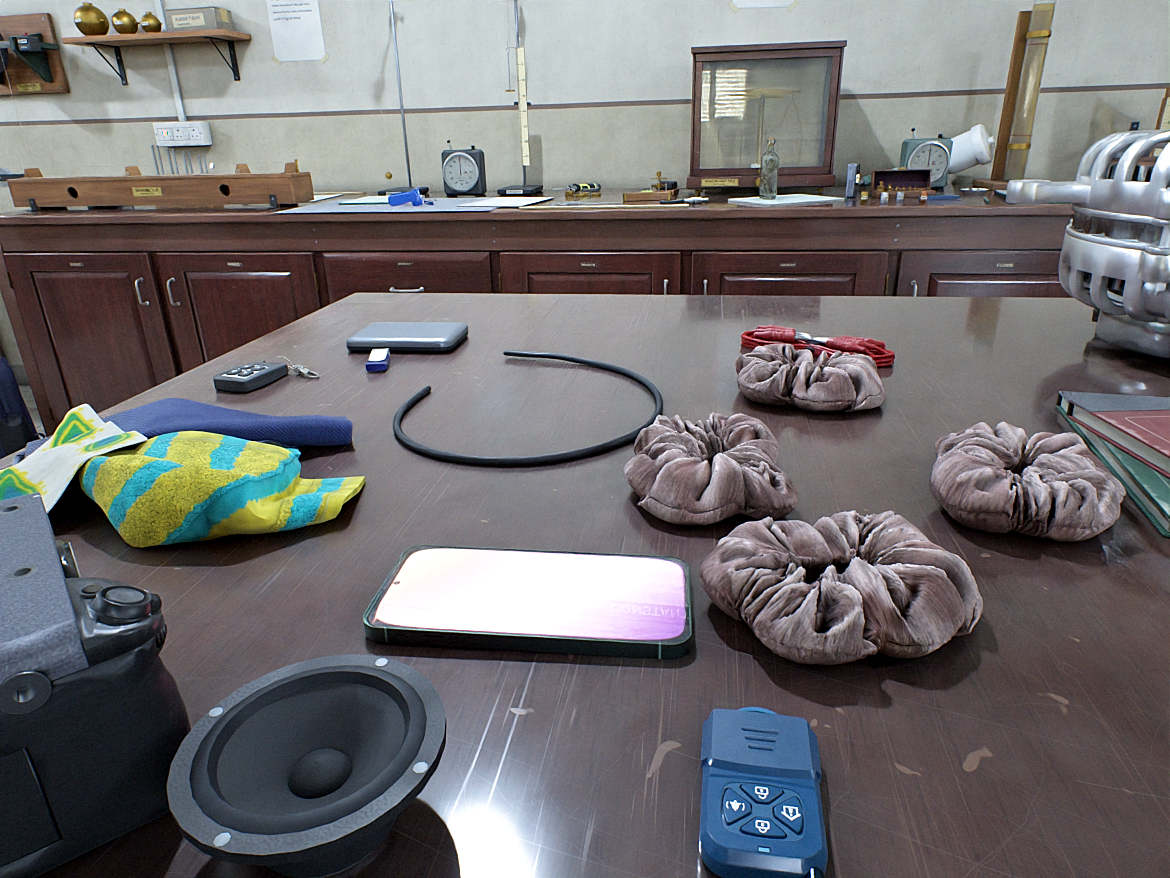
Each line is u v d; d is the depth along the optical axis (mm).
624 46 2751
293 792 235
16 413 2756
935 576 324
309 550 416
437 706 249
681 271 2253
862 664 317
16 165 3307
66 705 224
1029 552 395
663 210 2174
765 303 955
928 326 829
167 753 249
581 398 638
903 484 472
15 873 228
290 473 467
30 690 219
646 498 437
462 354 773
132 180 2592
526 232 2276
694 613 353
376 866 235
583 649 326
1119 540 404
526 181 2985
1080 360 700
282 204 2557
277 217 2364
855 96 2693
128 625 233
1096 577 372
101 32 2928
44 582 247
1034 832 241
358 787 227
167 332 2597
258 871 235
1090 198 681
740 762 253
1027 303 918
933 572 325
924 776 262
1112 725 282
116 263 2519
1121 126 2599
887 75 2653
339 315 955
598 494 470
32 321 2655
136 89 3096
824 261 2158
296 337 856
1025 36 2380
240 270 2457
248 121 3072
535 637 326
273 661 329
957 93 2640
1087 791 255
